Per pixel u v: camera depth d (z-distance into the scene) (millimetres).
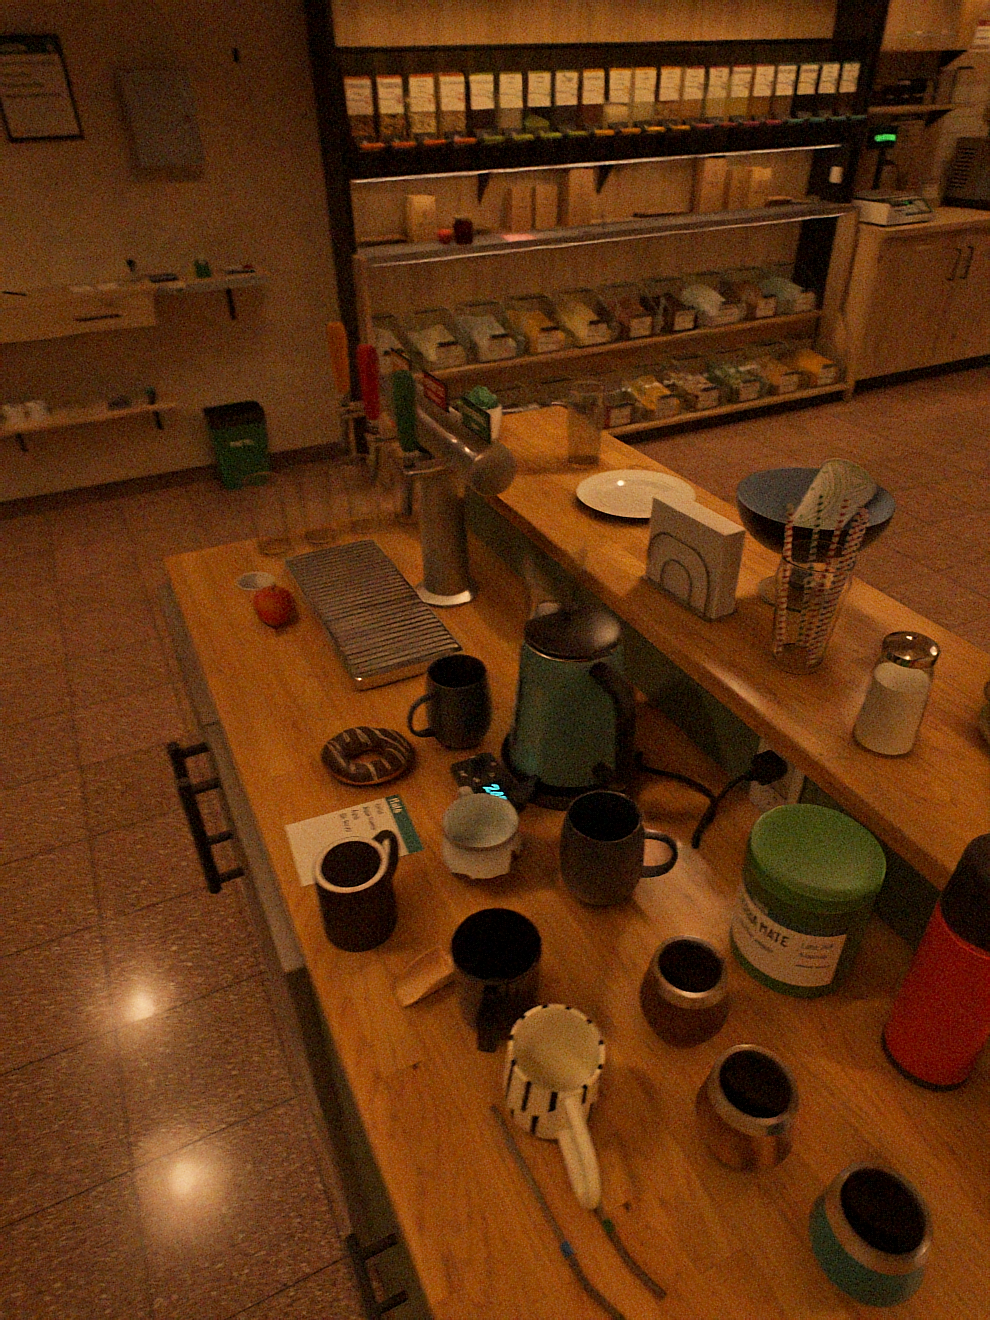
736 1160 697
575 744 1041
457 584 1496
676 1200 712
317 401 4328
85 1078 1751
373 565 1576
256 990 1910
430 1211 709
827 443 4521
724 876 992
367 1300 758
